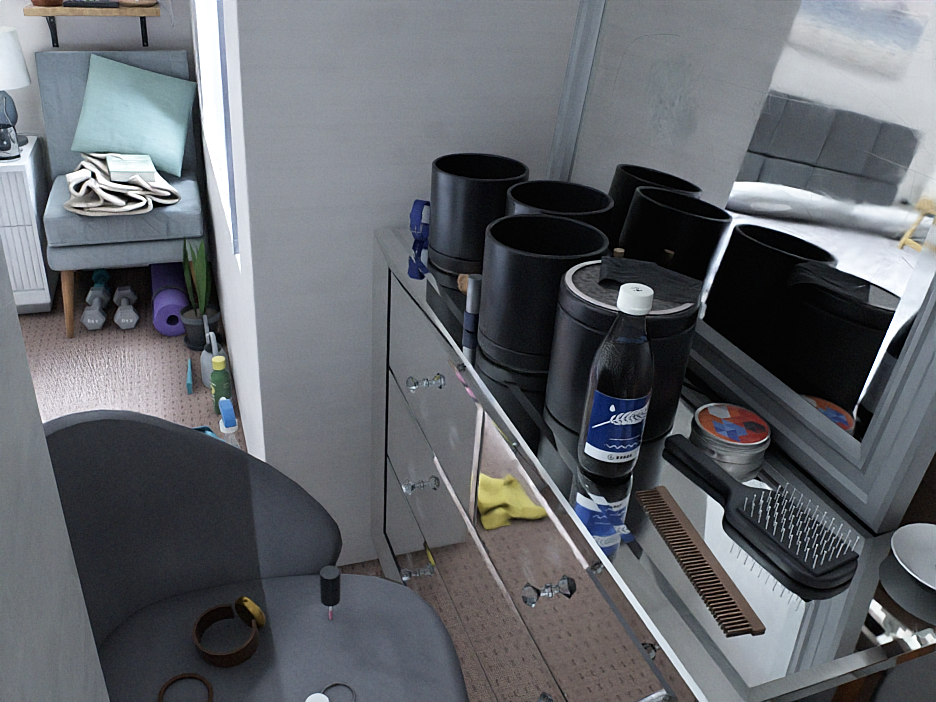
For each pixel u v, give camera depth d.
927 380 0.695
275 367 1.504
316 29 1.247
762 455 0.858
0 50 2.472
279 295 1.438
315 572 0.914
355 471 1.685
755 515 0.744
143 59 2.723
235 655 0.756
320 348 1.518
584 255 0.926
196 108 2.968
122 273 3.108
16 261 2.626
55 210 2.436
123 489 0.808
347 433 1.632
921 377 0.706
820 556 0.698
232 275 1.944
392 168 1.398
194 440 0.832
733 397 0.936
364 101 1.326
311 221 1.394
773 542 0.717
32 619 0.232
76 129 2.717
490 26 1.338
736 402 0.931
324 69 1.280
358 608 0.847
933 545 0.736
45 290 2.691
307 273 1.437
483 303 1.002
